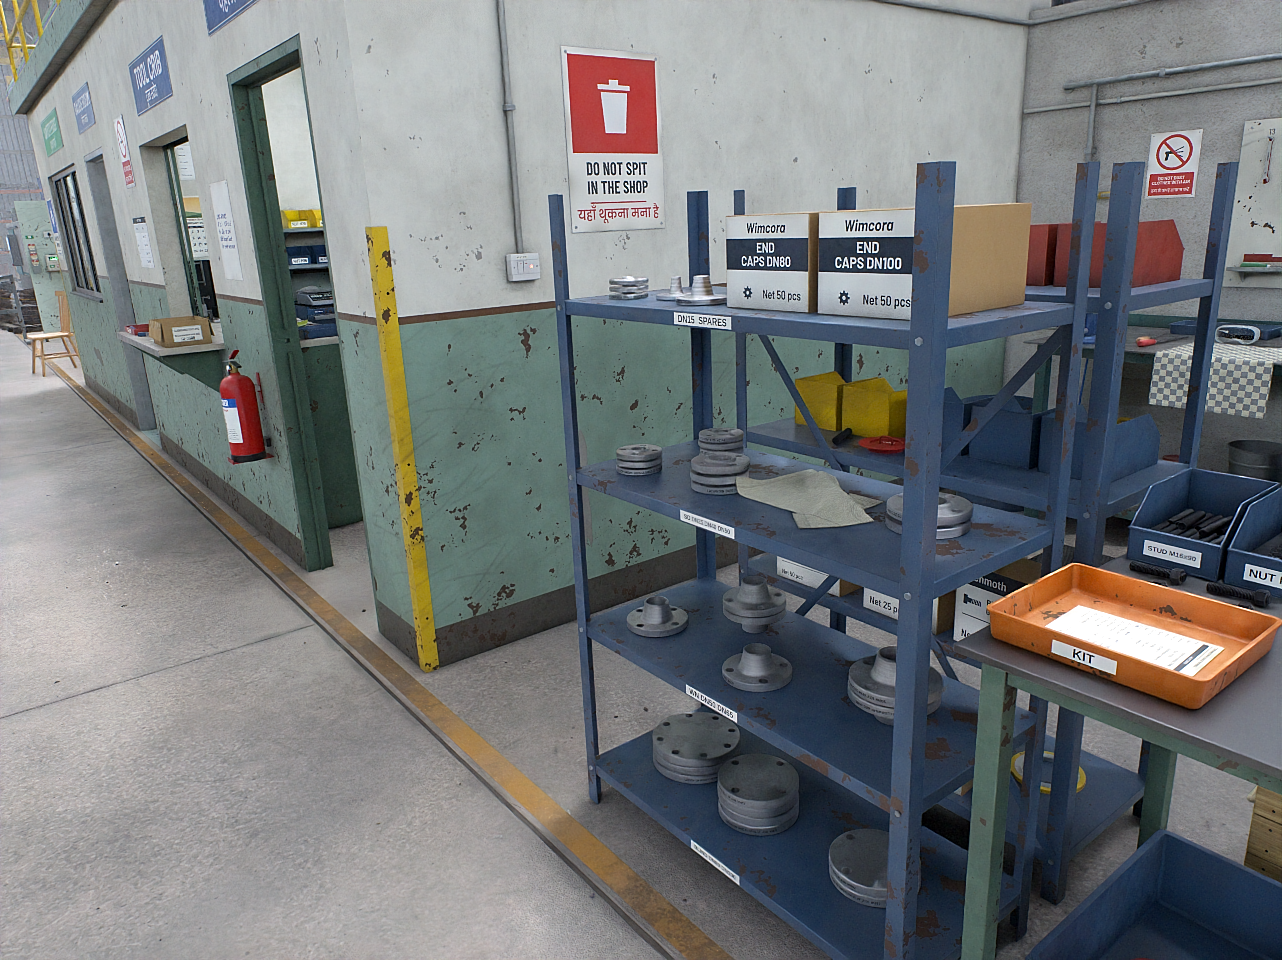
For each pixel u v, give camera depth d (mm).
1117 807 2104
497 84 2865
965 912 1480
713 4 3318
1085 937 1614
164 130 4530
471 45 2787
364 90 2618
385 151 2690
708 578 2502
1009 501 1867
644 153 3257
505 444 3146
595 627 2233
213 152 3906
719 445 2125
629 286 1998
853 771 1618
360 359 3014
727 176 3522
